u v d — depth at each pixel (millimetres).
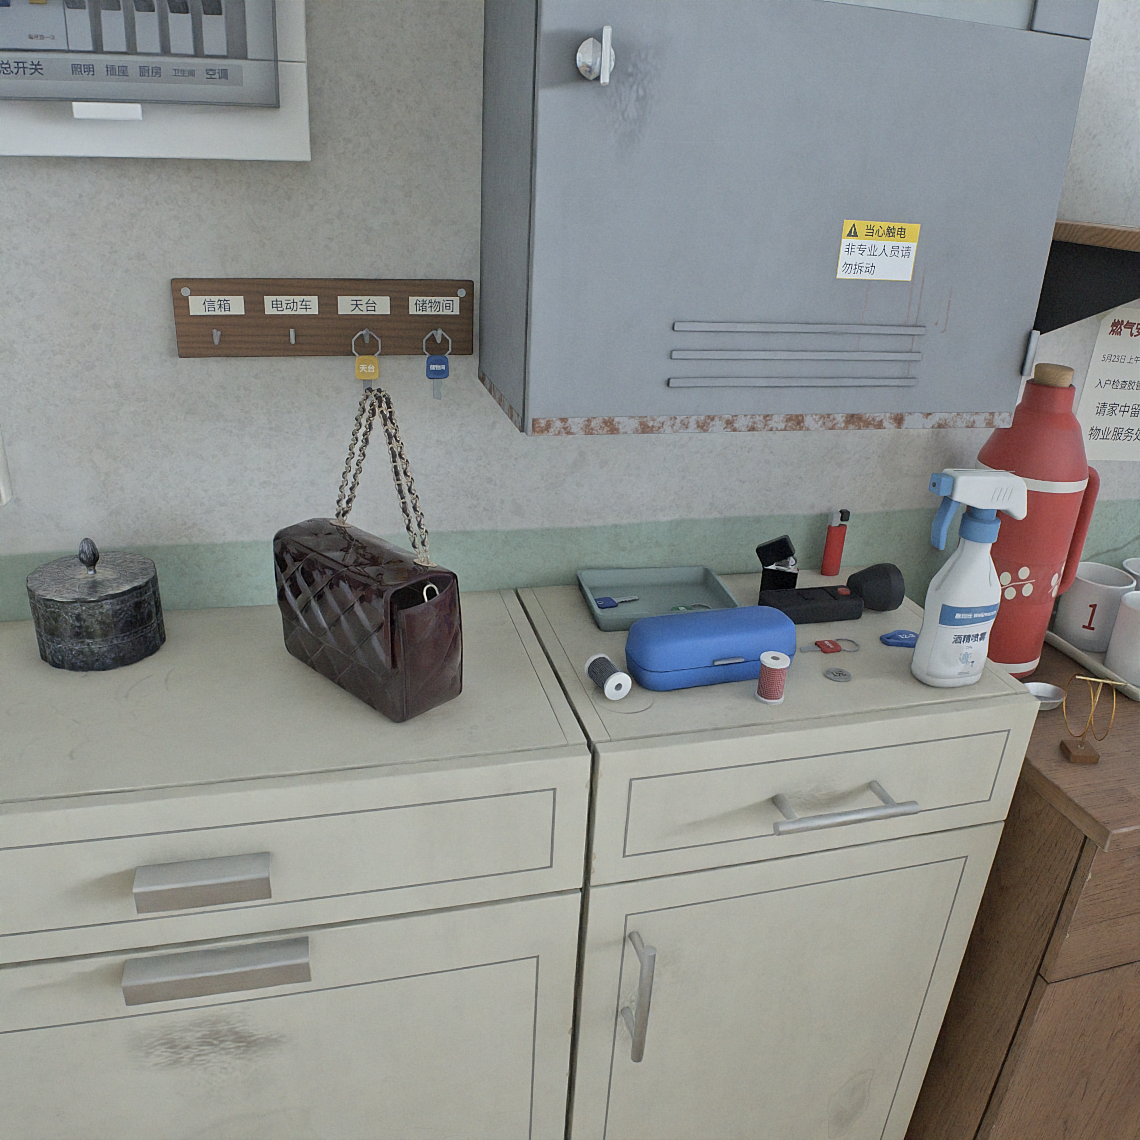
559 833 767
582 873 792
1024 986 960
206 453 885
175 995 702
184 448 877
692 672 830
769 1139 1026
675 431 760
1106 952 934
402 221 848
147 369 841
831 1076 1006
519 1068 870
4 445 834
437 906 765
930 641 854
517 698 814
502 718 784
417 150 827
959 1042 1071
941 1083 1107
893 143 710
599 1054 891
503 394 805
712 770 782
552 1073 885
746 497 1056
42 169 756
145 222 793
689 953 865
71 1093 748
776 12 650
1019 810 959
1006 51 703
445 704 800
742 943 879
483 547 997
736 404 764
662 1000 882
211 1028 757
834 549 1085
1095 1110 1069
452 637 754
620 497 1015
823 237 726
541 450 971
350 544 788
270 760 712
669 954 859
